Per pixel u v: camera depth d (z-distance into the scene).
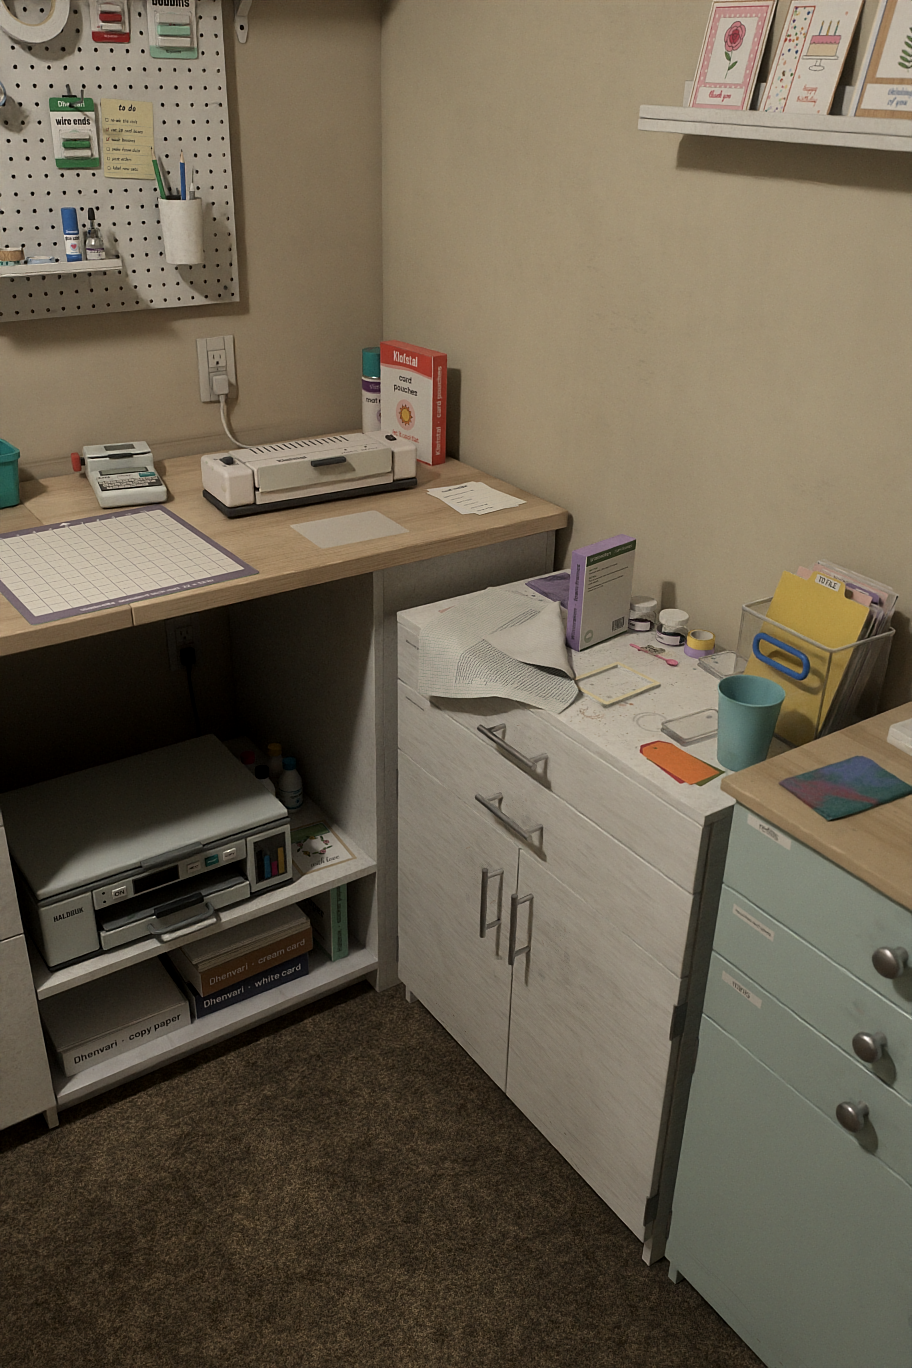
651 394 1.766
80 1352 1.598
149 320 2.073
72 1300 1.664
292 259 2.179
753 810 1.301
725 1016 1.431
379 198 2.230
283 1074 2.044
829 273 1.457
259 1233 1.766
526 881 1.715
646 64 1.617
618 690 1.621
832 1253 1.376
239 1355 1.599
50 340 1.991
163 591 1.635
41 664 2.213
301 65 2.048
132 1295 1.673
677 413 1.732
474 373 2.126
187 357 2.139
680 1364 1.602
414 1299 1.677
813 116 1.321
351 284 2.267
